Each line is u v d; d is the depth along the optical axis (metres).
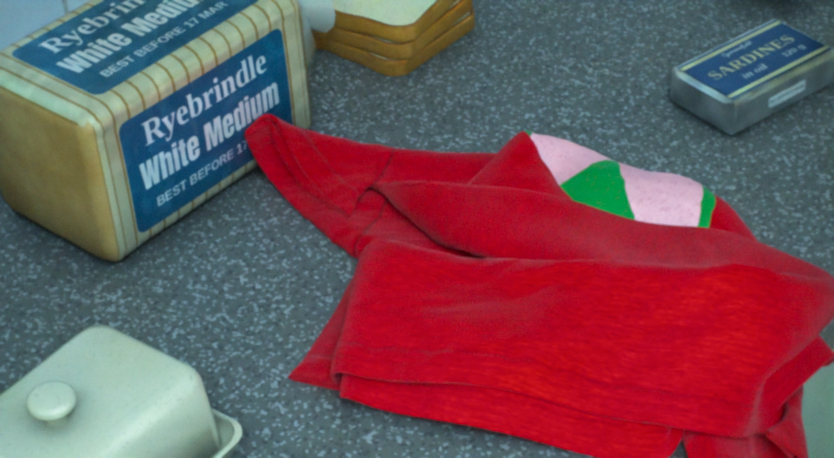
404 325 0.961
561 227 1.021
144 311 1.042
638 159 1.140
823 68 1.179
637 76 1.221
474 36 1.277
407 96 1.216
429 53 1.250
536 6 1.307
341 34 1.248
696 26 1.270
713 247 1.004
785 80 1.159
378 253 1.002
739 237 1.013
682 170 1.127
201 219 1.114
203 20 1.087
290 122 1.154
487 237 1.024
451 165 1.122
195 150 1.084
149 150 1.052
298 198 1.118
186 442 0.908
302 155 1.116
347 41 1.249
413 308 0.968
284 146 1.124
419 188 1.073
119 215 1.053
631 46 1.253
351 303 0.984
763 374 0.916
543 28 1.280
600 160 1.083
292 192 1.124
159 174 1.067
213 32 1.074
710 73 1.166
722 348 0.918
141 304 1.048
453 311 0.963
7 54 1.067
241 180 1.146
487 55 1.254
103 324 1.035
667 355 0.925
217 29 1.077
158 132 1.053
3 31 1.217
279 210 1.117
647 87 1.209
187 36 1.072
